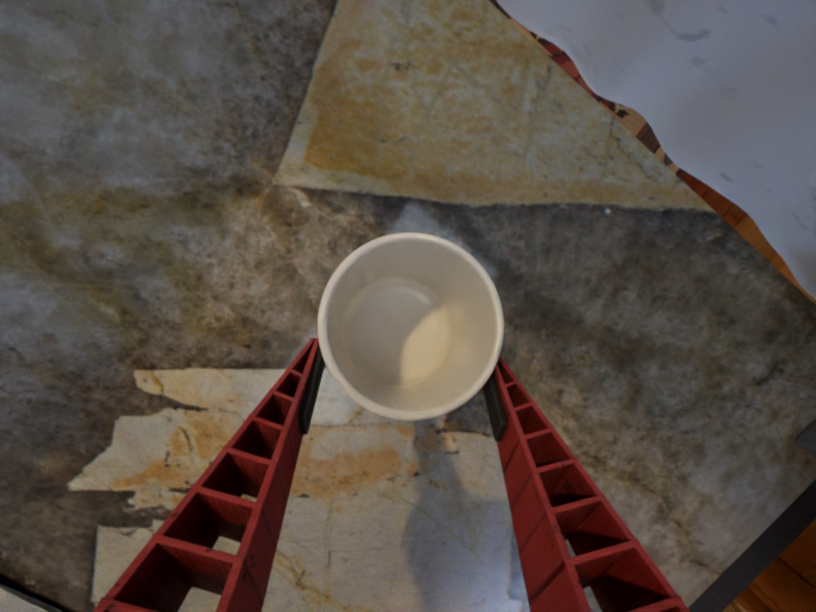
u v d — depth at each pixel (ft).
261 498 0.234
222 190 0.721
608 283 0.777
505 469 0.329
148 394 0.780
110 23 0.670
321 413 0.799
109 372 0.769
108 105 0.691
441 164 0.728
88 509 0.815
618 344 0.798
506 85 0.709
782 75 0.485
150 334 0.760
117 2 0.665
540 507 0.255
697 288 0.785
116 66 0.681
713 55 0.527
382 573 0.866
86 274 0.737
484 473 0.835
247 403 0.790
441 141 0.721
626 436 0.833
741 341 0.807
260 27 0.679
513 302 0.776
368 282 0.494
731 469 0.855
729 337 0.805
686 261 0.775
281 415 0.332
